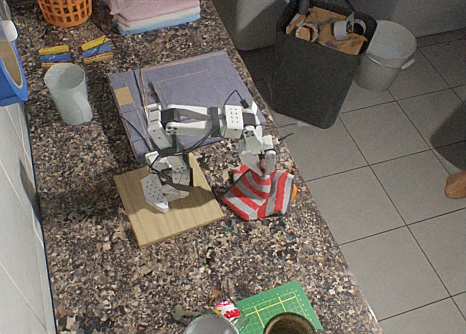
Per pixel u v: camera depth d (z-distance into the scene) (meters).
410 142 2.427
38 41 1.376
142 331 0.919
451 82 2.696
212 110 0.899
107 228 1.042
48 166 1.128
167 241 1.031
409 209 2.196
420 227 2.144
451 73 2.739
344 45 2.134
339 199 2.209
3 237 0.689
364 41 2.268
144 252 1.012
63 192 1.089
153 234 1.023
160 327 0.925
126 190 1.083
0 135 0.842
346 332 0.936
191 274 0.990
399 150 2.394
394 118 2.518
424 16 2.725
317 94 2.277
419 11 2.681
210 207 1.068
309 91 2.284
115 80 1.244
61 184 1.101
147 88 1.239
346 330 0.938
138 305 0.947
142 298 0.956
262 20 2.597
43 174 1.115
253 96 1.290
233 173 1.127
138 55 1.362
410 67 2.752
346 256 2.044
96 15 1.455
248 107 0.985
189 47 1.391
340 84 2.180
